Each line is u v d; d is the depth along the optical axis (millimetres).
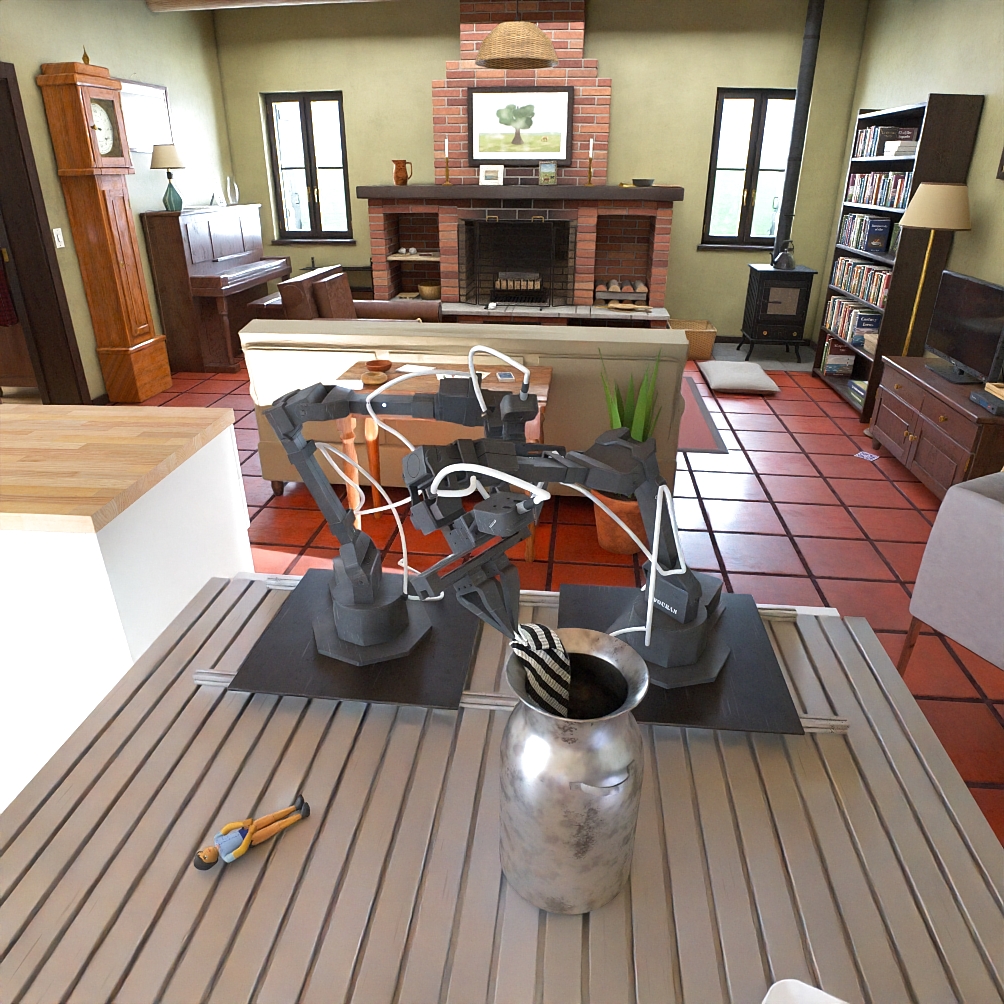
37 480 1422
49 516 1282
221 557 1818
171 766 998
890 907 799
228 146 6433
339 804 940
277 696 1135
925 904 801
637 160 6115
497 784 974
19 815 912
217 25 6018
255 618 1334
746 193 6170
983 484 1922
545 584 2793
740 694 1103
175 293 5430
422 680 1134
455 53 5916
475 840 890
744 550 3040
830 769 994
